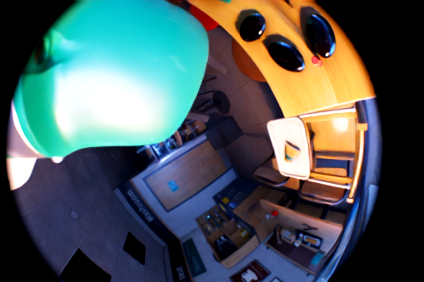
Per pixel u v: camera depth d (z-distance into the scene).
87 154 1.771
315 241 0.389
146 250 1.667
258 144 1.752
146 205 2.310
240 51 0.453
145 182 2.350
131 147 6.220
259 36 0.142
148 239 2.087
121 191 2.166
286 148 0.517
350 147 0.214
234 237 1.783
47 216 0.308
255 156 1.974
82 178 1.300
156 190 2.412
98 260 0.585
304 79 0.133
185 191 2.591
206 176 2.744
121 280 0.577
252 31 0.139
